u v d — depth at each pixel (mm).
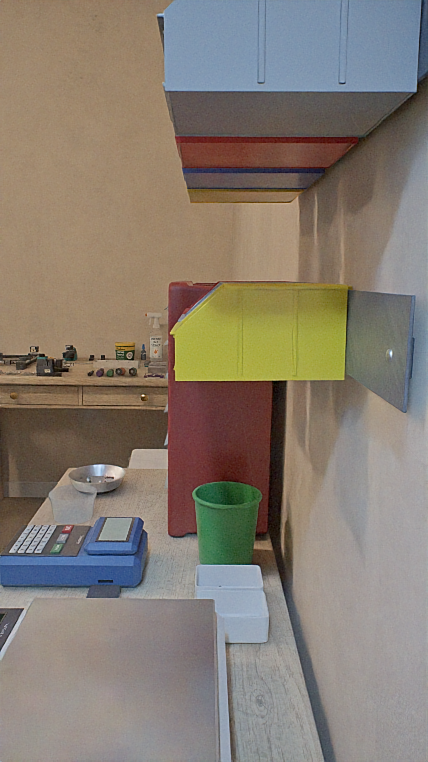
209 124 393
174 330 480
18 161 2809
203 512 819
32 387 2424
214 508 806
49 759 414
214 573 785
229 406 907
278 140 444
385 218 412
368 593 441
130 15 2706
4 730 439
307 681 688
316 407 657
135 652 533
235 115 371
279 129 406
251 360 474
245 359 474
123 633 561
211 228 2881
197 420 910
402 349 338
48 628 567
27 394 2429
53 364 2427
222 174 582
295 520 795
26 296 2923
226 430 913
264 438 917
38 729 441
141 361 2875
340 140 445
